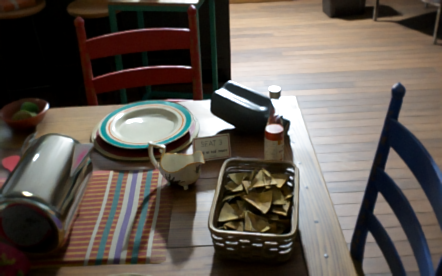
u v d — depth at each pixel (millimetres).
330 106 3092
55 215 899
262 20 4534
